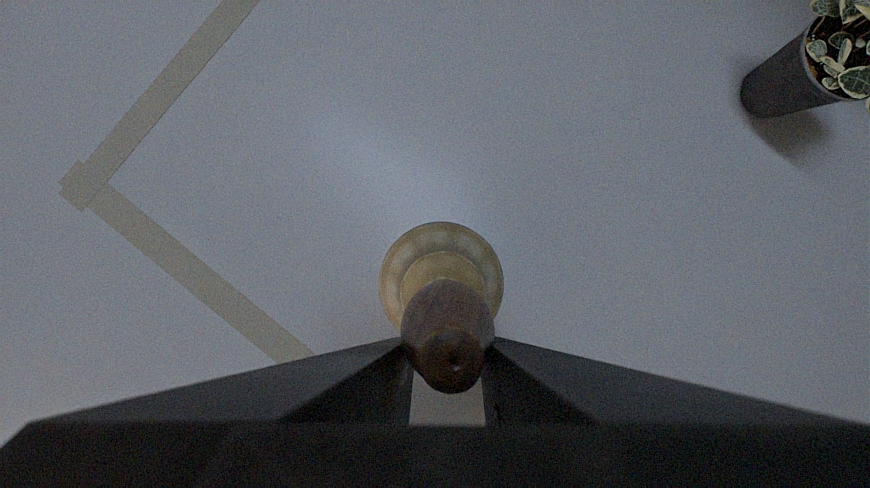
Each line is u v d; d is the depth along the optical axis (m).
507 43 0.231
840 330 0.223
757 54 0.232
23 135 0.225
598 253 0.224
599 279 0.224
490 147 0.227
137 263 0.222
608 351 0.221
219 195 0.224
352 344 0.220
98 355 0.219
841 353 0.222
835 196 0.227
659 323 0.222
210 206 0.224
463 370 0.064
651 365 0.221
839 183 0.228
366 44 0.230
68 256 0.222
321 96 0.228
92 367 0.218
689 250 0.225
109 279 0.221
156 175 0.225
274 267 0.222
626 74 0.231
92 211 0.223
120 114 0.227
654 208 0.226
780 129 0.229
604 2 0.233
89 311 0.220
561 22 0.232
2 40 0.229
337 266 0.223
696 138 0.229
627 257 0.224
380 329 0.221
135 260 0.222
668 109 0.230
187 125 0.227
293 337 0.220
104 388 0.218
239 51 0.229
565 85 0.230
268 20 0.231
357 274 0.223
